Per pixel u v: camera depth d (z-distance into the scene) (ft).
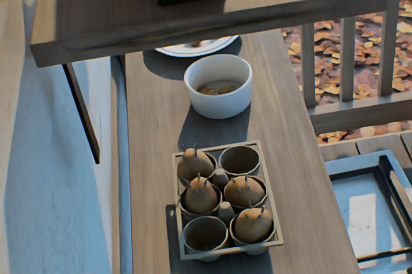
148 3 1.532
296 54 11.502
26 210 1.507
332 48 11.525
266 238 2.382
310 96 6.738
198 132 2.929
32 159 1.626
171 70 3.266
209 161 2.603
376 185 6.565
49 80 1.926
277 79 3.118
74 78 1.873
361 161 6.813
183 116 3.016
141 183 2.754
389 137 7.194
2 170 1.427
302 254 2.407
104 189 2.574
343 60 6.470
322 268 2.355
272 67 3.186
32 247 1.489
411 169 6.836
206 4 1.500
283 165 2.727
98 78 2.943
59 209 1.861
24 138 1.607
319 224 2.493
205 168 2.583
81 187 2.128
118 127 3.308
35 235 1.524
